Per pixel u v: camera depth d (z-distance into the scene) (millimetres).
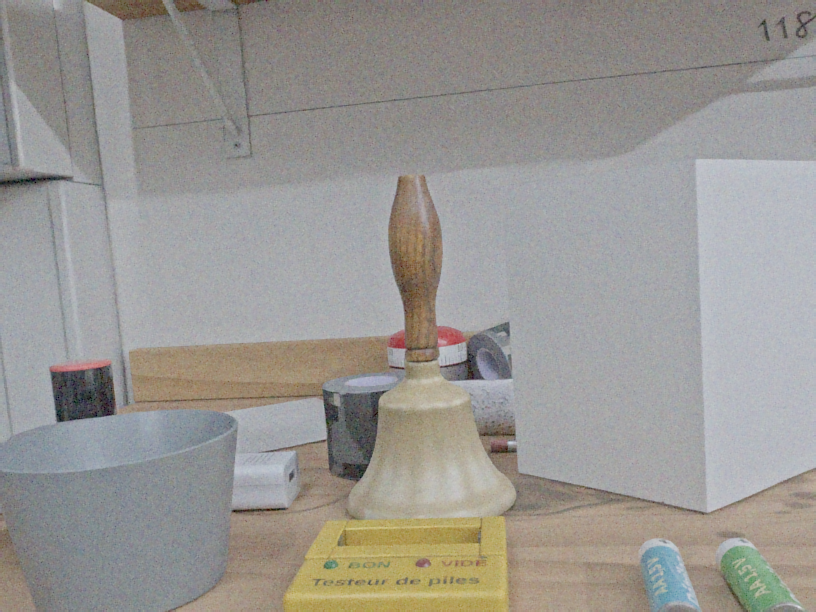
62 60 627
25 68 579
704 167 301
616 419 340
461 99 616
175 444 322
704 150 589
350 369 637
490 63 609
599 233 335
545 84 604
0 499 252
